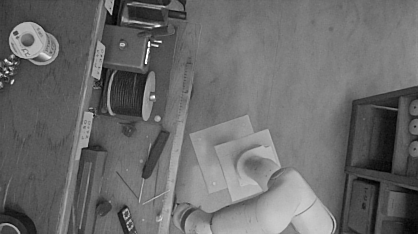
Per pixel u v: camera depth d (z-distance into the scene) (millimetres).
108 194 915
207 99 1742
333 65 1763
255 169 793
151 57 931
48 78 372
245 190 1041
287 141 1731
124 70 666
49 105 370
